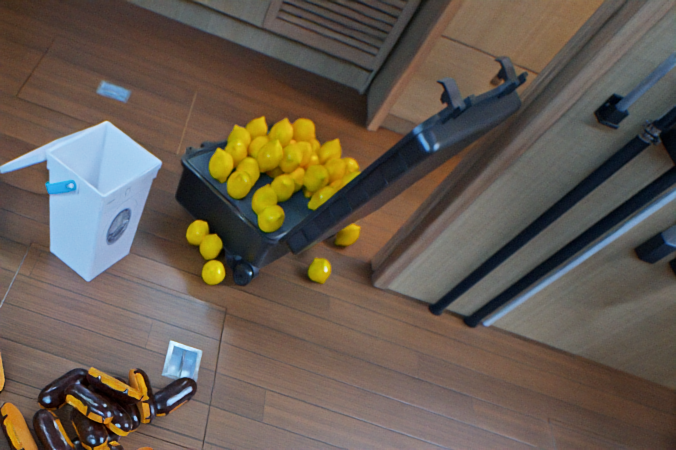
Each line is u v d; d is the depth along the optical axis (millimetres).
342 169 1150
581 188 953
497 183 1012
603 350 1318
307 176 1090
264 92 1663
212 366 1062
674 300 1142
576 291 1184
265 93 1661
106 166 1042
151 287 1132
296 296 1222
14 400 923
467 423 1144
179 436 963
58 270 1096
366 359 1172
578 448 1184
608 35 775
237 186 1057
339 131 1647
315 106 1692
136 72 1550
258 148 1142
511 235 1102
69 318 1040
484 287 1238
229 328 1124
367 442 1055
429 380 1184
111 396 906
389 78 1649
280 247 1146
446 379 1198
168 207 1277
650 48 777
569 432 1203
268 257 1149
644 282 1122
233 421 1006
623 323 1230
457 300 1293
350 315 1232
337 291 1264
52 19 1591
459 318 1319
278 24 1673
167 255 1193
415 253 1187
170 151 1393
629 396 1318
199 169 1135
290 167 1091
